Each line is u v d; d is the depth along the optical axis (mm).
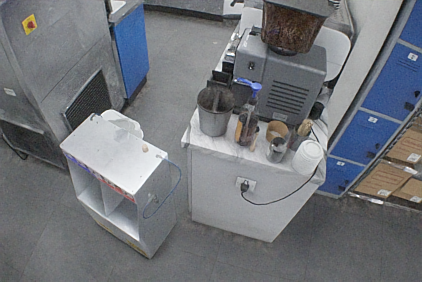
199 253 1725
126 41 1952
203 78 2725
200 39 3148
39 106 1277
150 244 1531
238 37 1348
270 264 1709
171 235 1782
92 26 1505
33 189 1867
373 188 1830
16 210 1745
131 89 2292
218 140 1136
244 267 1689
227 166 1201
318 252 1770
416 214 1970
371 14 944
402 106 1203
